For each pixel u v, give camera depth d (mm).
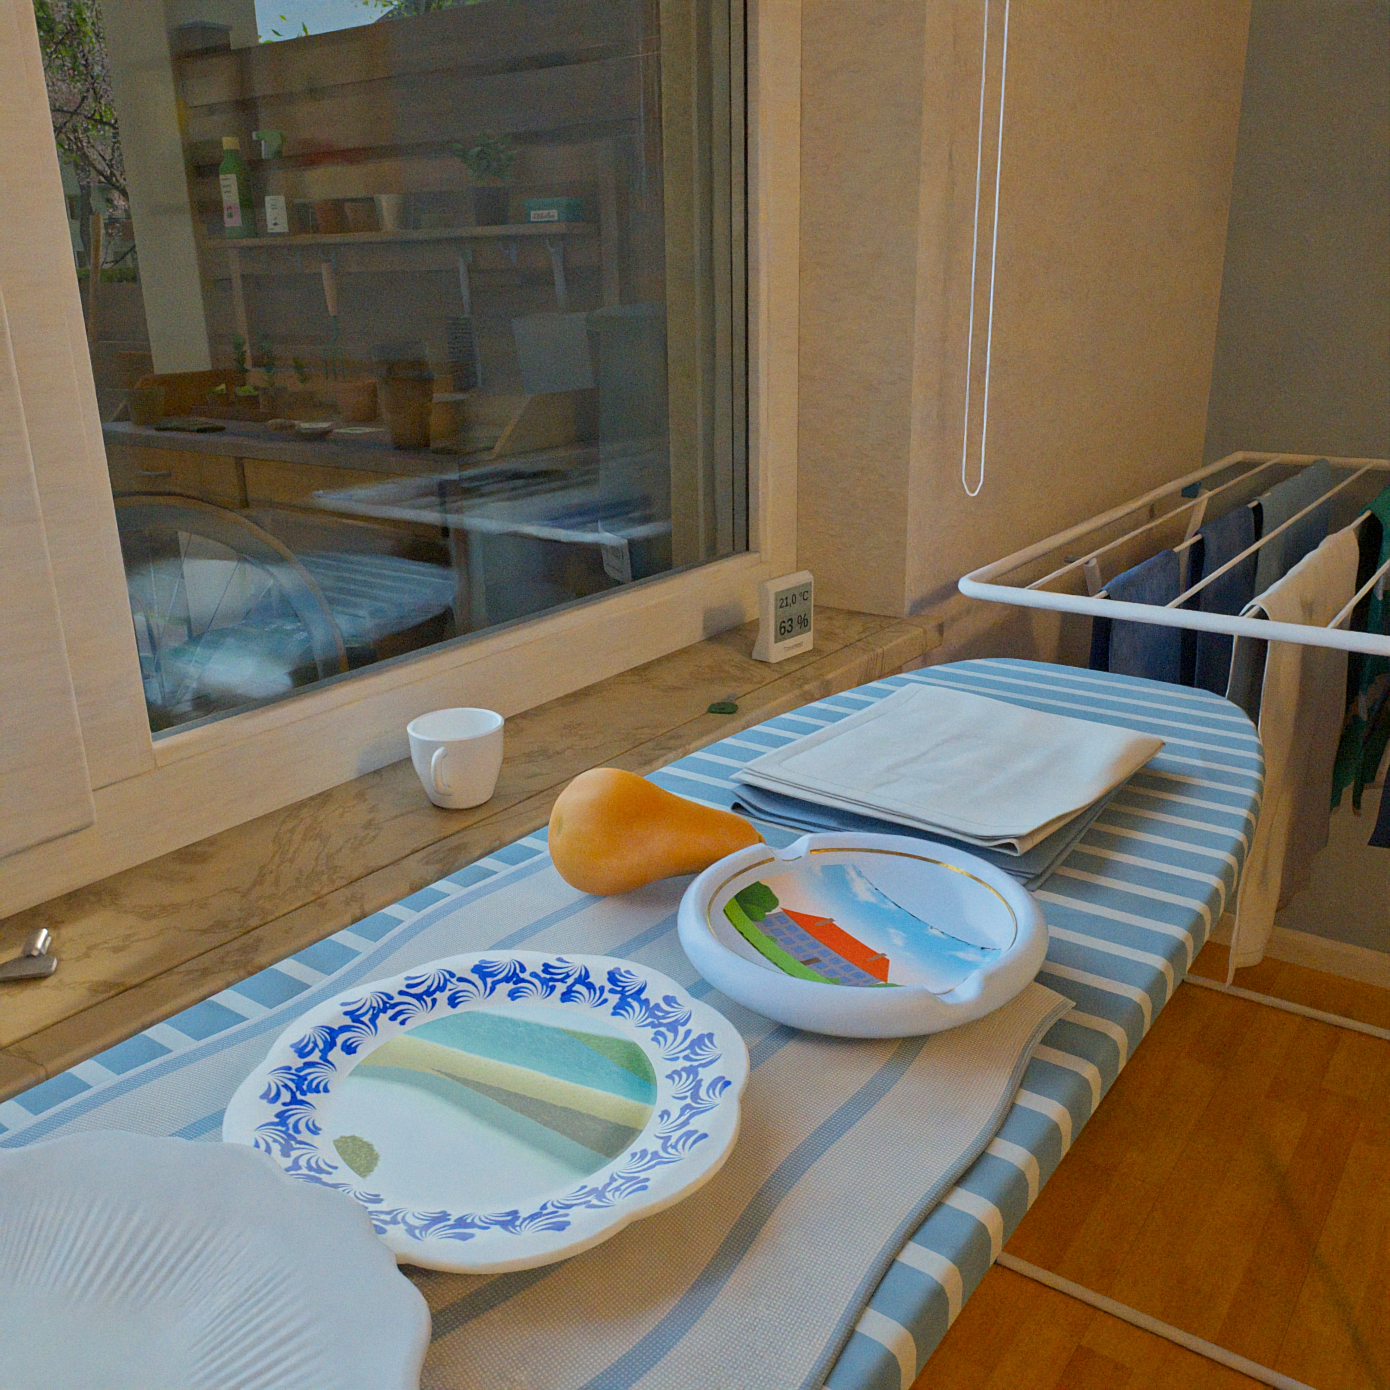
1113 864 700
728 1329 395
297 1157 451
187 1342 377
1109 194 1587
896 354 1246
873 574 1327
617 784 649
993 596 1213
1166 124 1715
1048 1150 482
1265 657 1292
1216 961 2287
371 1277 380
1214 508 2160
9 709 691
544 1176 446
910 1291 410
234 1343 372
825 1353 386
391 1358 352
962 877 629
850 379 1283
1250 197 2004
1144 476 1905
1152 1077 1964
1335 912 2220
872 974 573
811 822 749
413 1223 418
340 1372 353
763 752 874
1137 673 1262
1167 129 1721
